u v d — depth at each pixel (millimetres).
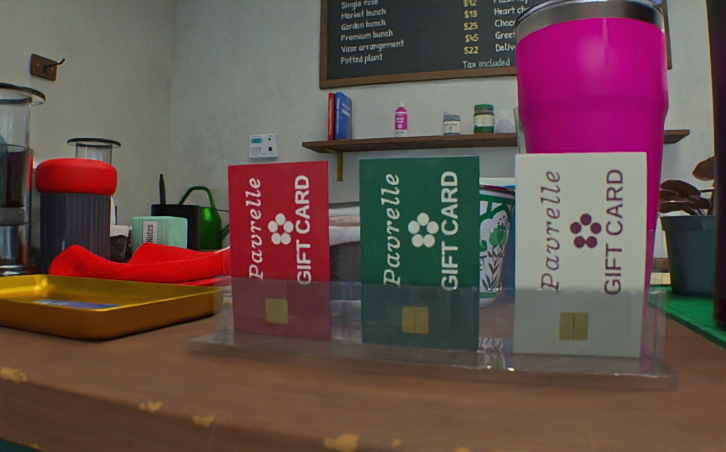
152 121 2534
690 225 406
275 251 253
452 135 1974
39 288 418
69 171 538
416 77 2205
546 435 139
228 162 2533
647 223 292
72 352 227
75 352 228
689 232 409
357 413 162
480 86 2136
